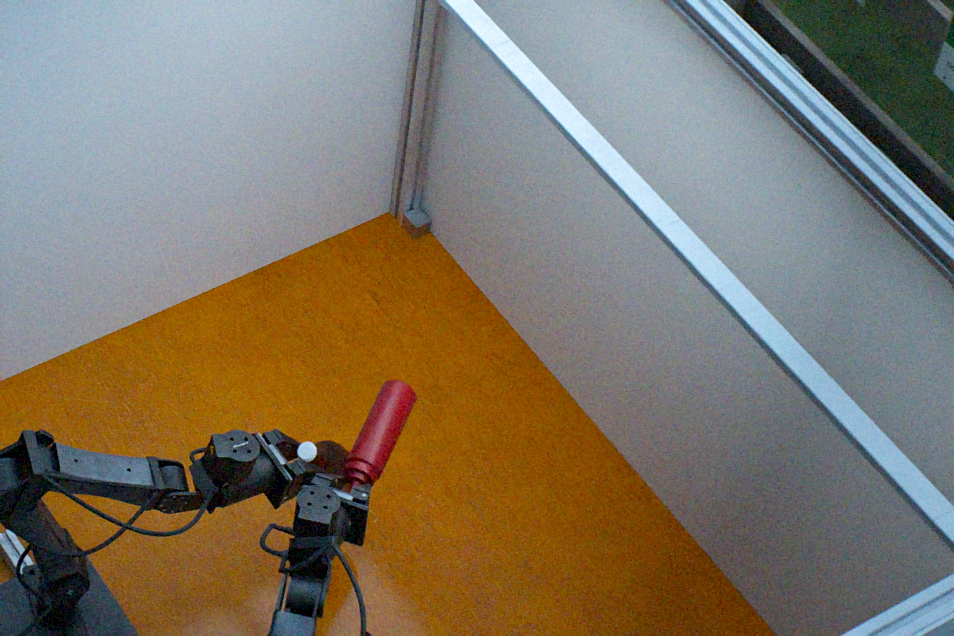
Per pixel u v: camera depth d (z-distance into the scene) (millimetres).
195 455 4361
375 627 4135
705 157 3825
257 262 4635
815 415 3813
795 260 3714
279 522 4270
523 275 4464
